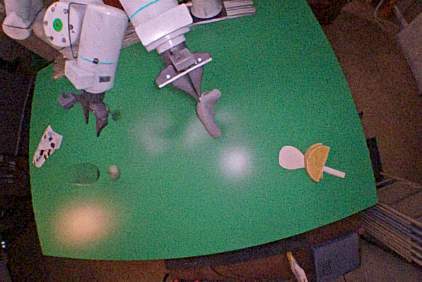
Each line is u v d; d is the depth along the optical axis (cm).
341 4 125.8
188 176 63.8
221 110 67.2
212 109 51.5
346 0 121.4
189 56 25.7
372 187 60.9
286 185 62.4
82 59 27.8
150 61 71.8
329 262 76.1
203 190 62.9
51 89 72.5
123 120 67.8
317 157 56.8
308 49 70.9
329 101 66.9
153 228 60.9
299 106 66.8
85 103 34.9
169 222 61.2
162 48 28.7
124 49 73.6
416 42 134.7
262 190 62.4
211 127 47.9
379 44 163.4
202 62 33.9
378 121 148.7
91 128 67.8
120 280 130.5
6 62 163.5
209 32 73.2
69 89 71.7
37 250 133.5
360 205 60.0
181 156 64.9
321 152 57.1
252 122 66.2
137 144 66.1
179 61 25.5
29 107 100.8
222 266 83.5
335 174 61.0
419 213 63.5
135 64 71.9
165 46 28.4
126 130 67.1
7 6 24.3
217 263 78.1
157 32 23.8
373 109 150.8
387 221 78.0
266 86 68.4
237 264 83.5
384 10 173.8
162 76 32.0
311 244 83.9
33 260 130.9
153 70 70.9
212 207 61.9
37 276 127.1
